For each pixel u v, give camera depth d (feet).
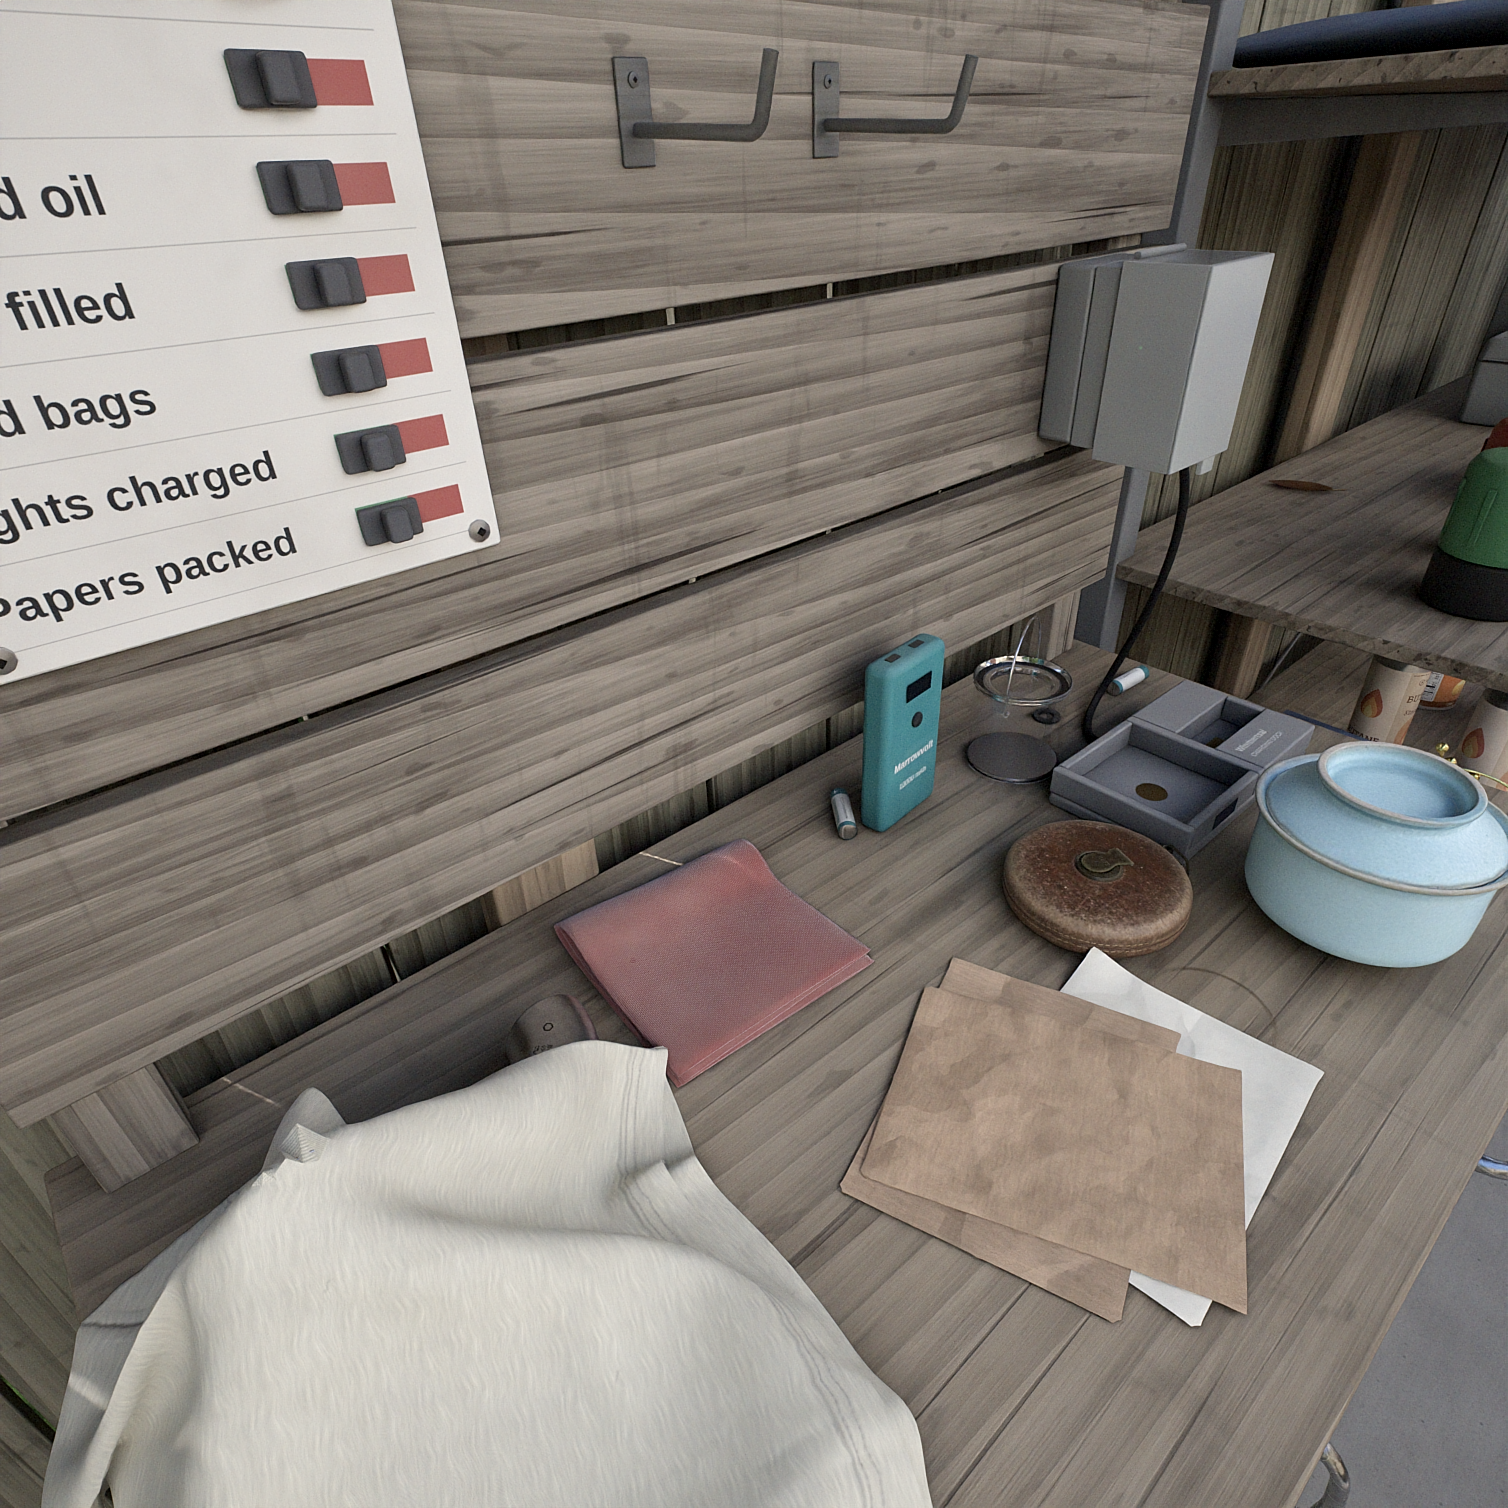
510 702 1.632
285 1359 1.085
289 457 1.225
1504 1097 1.634
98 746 1.233
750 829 2.335
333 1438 1.092
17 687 1.150
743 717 2.055
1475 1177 4.455
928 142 1.763
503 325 1.367
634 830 2.529
